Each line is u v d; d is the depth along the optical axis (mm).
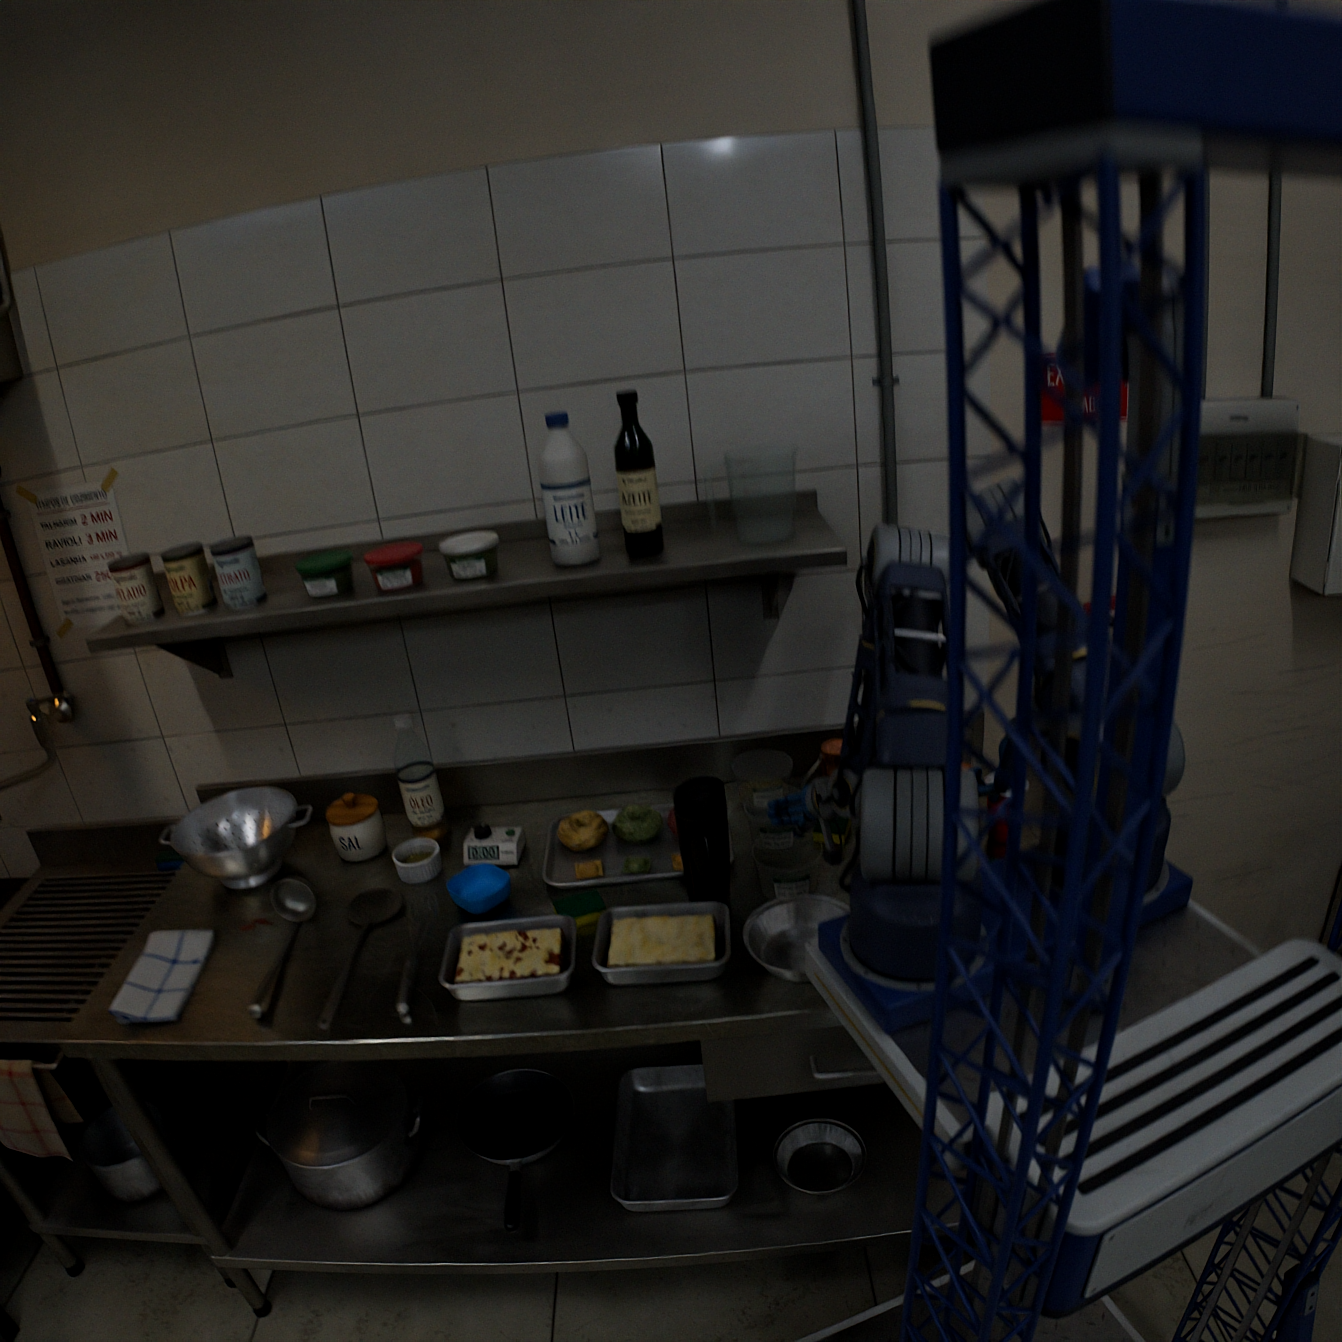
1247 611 1799
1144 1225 637
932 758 905
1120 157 316
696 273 1533
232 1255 1607
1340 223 1476
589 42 1379
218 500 1677
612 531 1690
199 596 1524
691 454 1662
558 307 1554
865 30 1353
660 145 1446
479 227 1495
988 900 600
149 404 1598
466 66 1390
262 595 1535
